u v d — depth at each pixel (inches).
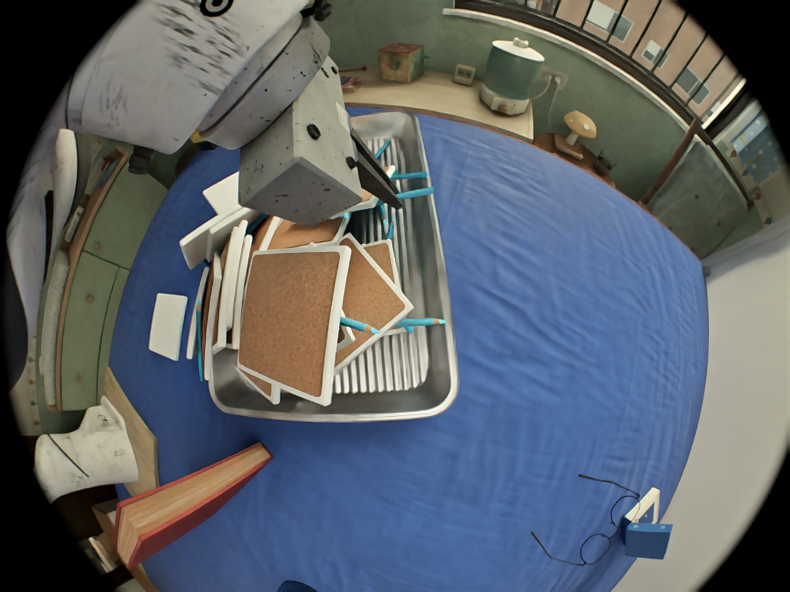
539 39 13.84
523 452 8.15
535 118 27.35
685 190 13.91
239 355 6.08
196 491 3.84
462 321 9.44
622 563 4.94
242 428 8.57
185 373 9.13
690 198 14.04
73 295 11.24
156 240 11.26
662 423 7.65
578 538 6.55
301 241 8.12
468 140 11.68
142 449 7.39
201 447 8.24
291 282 5.63
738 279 5.43
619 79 12.69
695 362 8.19
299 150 2.15
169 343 9.21
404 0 13.05
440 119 12.19
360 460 8.31
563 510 7.21
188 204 11.69
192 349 6.72
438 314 8.35
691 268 9.72
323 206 3.41
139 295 10.32
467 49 19.65
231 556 6.41
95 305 16.65
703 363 8.07
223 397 7.68
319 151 2.55
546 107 24.35
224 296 5.39
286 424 8.65
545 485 7.68
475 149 11.50
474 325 9.39
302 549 7.06
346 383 8.97
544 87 21.11
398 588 6.42
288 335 5.46
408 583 6.53
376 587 6.44
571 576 5.60
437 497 7.86
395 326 7.72
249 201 2.53
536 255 9.99
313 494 7.92
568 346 9.05
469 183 10.91
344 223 8.46
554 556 6.39
